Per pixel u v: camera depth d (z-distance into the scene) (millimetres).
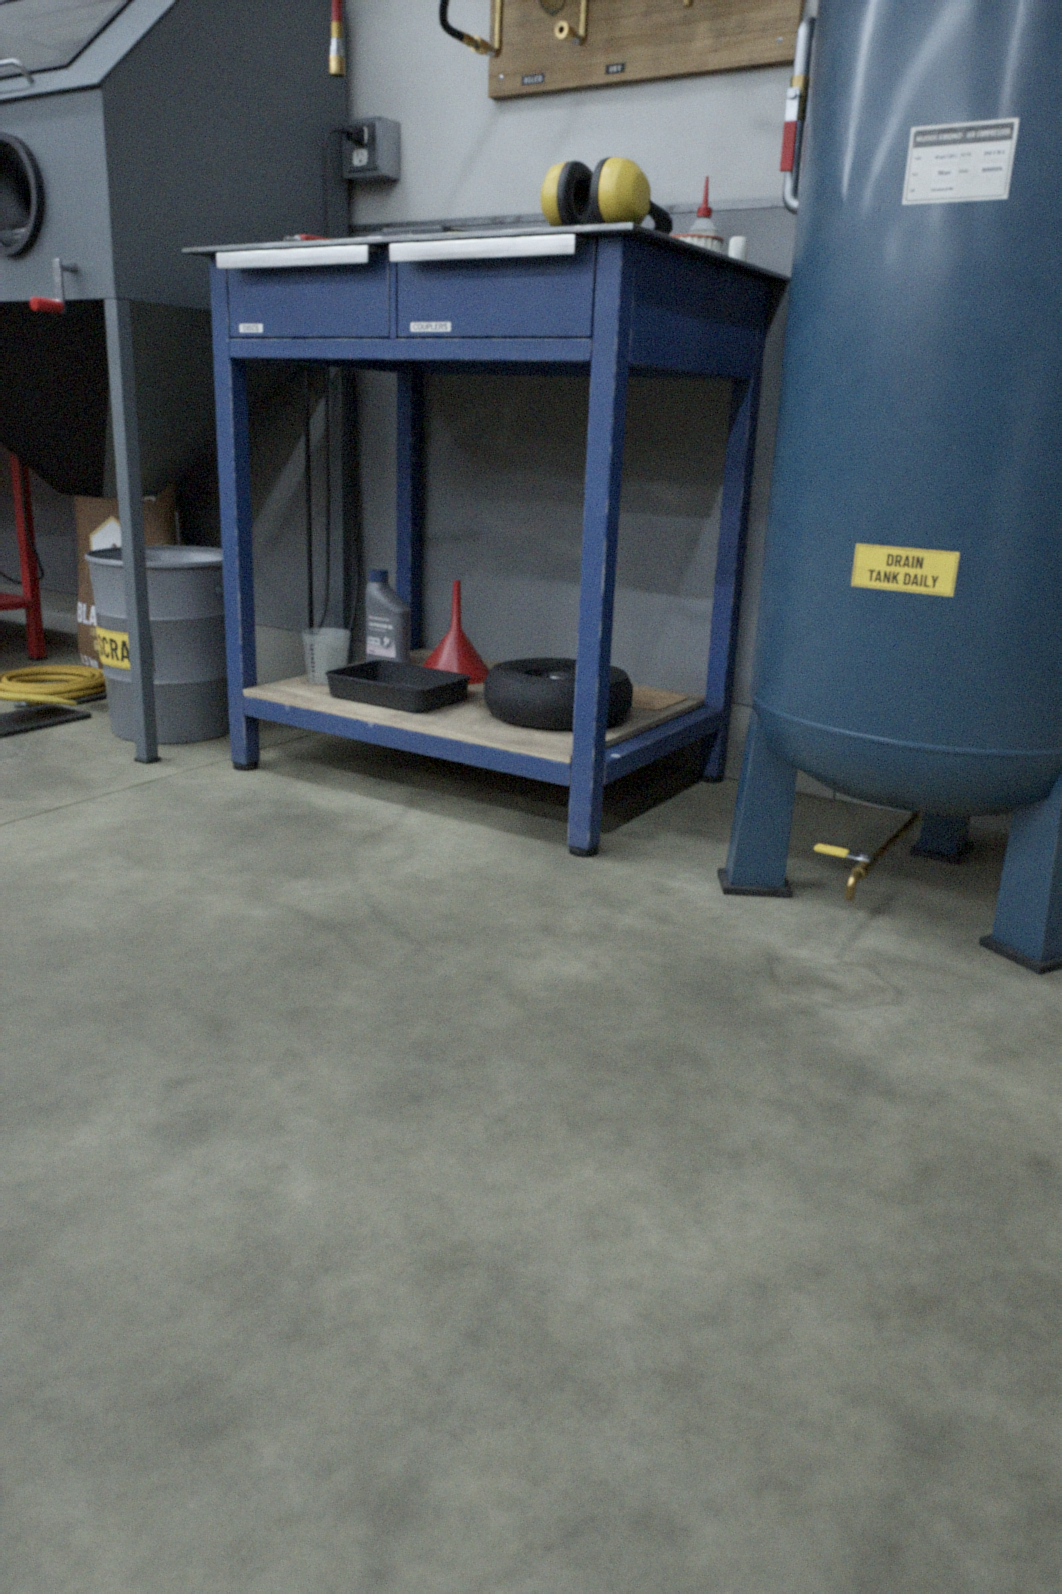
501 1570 694
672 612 2250
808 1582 694
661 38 1982
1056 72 1191
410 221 2346
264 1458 762
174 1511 723
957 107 1234
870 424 1366
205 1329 866
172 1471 750
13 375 2272
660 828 1978
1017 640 1365
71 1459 755
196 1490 737
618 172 1538
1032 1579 701
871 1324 897
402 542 2490
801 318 1451
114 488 2436
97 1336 856
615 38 2023
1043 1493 759
